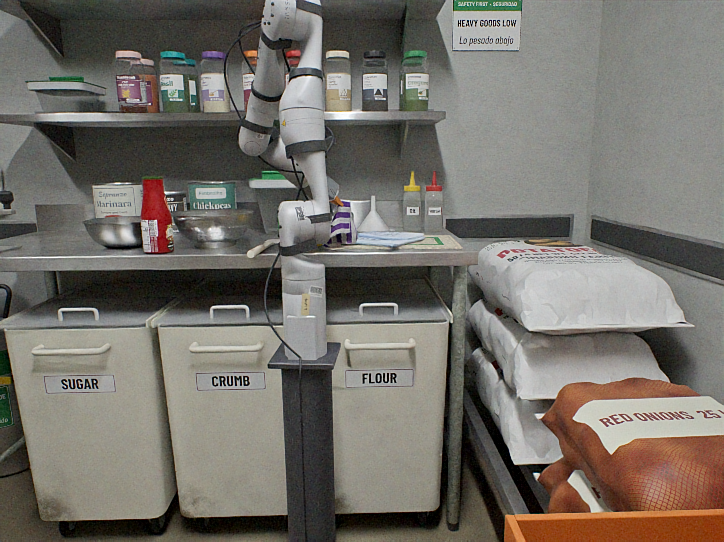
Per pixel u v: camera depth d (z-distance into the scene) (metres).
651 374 1.396
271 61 1.104
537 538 0.713
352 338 1.467
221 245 1.536
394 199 2.001
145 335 1.461
